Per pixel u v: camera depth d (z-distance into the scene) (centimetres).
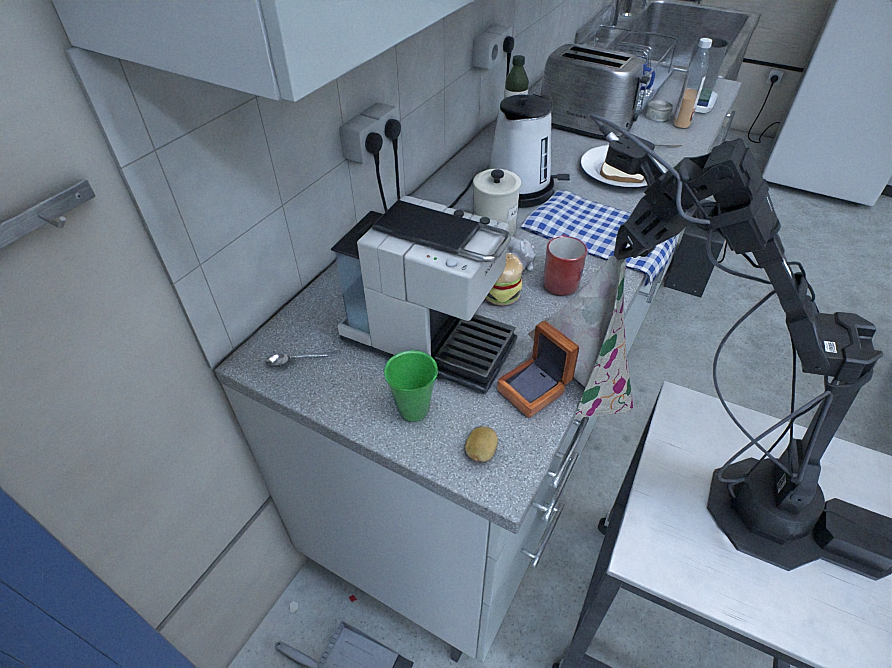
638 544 101.2
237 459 122.4
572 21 205.0
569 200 141.4
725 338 85.9
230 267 99.4
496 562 98.9
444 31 133.1
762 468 102.5
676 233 73.4
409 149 137.8
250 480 129.5
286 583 163.7
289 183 105.1
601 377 95.8
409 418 94.9
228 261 98.5
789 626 91.6
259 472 131.6
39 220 68.3
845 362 72.8
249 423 115.3
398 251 86.4
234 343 107.2
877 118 270.5
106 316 82.6
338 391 100.5
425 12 68.1
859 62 260.8
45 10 62.7
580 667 133.7
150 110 76.4
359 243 88.4
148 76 74.5
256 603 152.2
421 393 88.9
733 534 101.5
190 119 82.2
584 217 136.4
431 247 87.1
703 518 104.6
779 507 96.8
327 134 109.6
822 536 98.7
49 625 29.0
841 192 297.7
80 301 78.3
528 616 159.3
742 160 63.9
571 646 128.2
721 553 100.0
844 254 273.7
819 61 267.8
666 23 262.3
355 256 92.7
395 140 119.6
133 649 35.5
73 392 82.2
